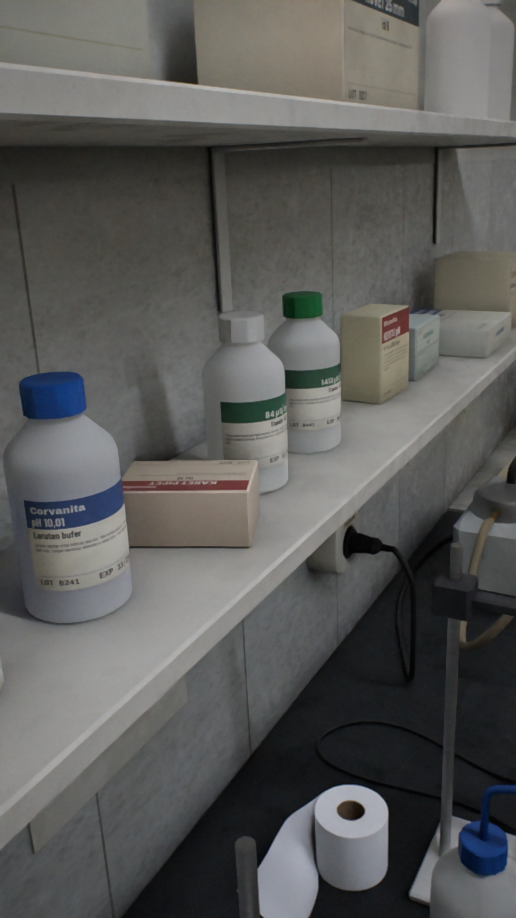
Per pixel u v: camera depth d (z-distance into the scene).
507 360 1.044
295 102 0.467
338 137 0.625
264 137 0.558
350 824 0.751
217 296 0.759
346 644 1.148
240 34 0.605
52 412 0.432
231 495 0.530
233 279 0.780
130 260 0.641
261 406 0.605
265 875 0.760
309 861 0.773
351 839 0.737
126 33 0.376
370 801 0.777
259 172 0.798
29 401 0.432
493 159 1.561
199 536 0.542
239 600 0.482
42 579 0.450
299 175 0.872
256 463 0.579
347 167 0.978
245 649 0.899
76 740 0.365
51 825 0.638
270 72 0.604
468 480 1.702
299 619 1.019
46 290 0.565
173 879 0.779
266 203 0.818
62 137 0.431
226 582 0.498
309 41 0.584
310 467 0.683
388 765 0.913
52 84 0.302
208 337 0.754
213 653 0.836
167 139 0.518
